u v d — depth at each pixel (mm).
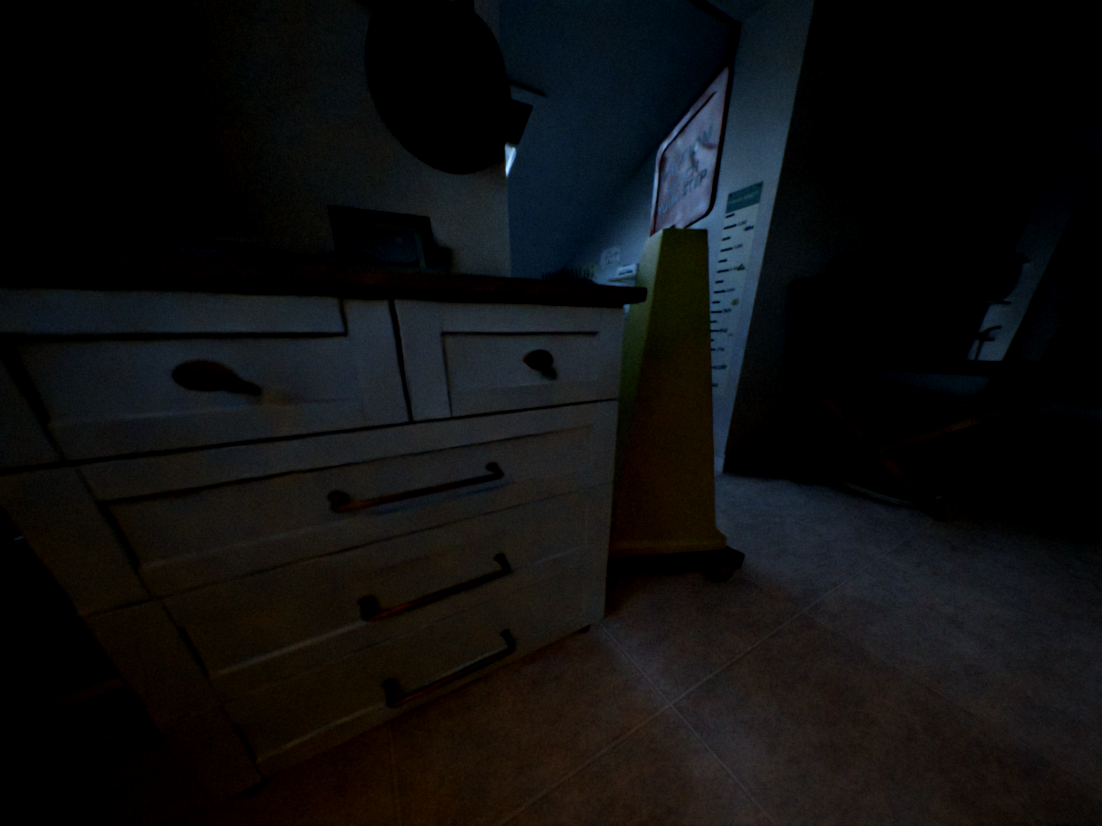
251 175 563
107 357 253
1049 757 489
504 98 651
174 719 352
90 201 495
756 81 1130
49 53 443
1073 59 1693
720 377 1442
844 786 460
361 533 379
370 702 467
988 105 1616
